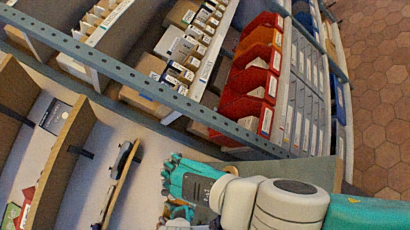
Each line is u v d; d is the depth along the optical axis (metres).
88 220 0.553
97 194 0.599
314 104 0.779
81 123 0.469
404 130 0.683
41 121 0.538
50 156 0.343
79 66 0.565
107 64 0.373
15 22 0.270
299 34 0.893
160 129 0.732
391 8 0.912
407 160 0.613
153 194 0.702
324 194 0.109
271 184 0.129
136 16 0.554
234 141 0.693
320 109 0.743
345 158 0.888
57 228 0.485
